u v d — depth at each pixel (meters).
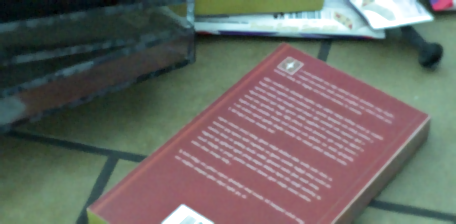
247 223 0.495
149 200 0.507
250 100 0.565
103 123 0.581
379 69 0.616
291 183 0.516
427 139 0.568
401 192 0.537
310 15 0.634
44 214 0.527
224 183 0.516
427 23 0.651
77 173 0.550
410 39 0.627
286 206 0.504
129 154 0.561
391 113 0.556
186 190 0.512
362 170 0.523
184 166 0.526
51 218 0.525
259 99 0.565
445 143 0.565
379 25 0.608
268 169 0.523
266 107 0.560
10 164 0.555
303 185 0.515
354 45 0.634
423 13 0.620
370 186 0.518
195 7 0.611
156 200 0.507
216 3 0.613
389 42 0.636
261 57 0.625
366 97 0.566
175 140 0.540
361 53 0.628
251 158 0.530
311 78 0.579
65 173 0.550
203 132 0.545
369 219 0.522
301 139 0.540
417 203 0.530
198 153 0.533
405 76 0.610
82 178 0.547
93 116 0.585
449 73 0.612
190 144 0.538
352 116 0.554
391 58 0.624
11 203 0.533
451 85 0.604
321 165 0.526
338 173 0.521
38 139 0.571
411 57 0.624
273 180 0.517
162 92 0.601
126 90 0.603
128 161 0.557
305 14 0.635
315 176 0.520
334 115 0.555
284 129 0.546
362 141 0.539
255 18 0.632
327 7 0.642
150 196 0.510
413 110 0.558
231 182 0.516
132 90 0.603
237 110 0.558
